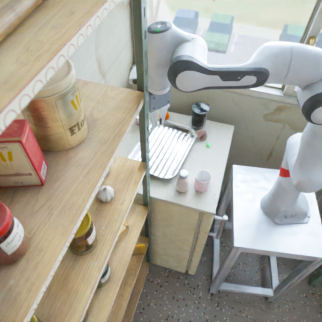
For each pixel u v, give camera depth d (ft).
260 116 5.061
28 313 1.562
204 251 6.612
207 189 4.239
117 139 2.323
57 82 1.853
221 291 6.095
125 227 3.945
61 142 2.168
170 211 4.379
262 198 4.583
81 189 2.031
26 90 1.116
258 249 4.129
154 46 2.594
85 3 1.519
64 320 2.447
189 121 5.152
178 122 5.131
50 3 1.511
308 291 6.129
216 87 2.582
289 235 4.262
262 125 5.193
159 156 4.654
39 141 2.181
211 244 6.717
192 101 5.244
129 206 3.133
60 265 2.724
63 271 2.692
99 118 2.464
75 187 2.040
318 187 3.406
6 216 1.504
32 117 1.976
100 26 3.701
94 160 2.189
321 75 2.598
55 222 1.875
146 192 4.024
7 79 1.121
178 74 2.463
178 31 2.595
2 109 1.021
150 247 5.370
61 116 2.000
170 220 4.593
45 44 1.275
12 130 1.729
